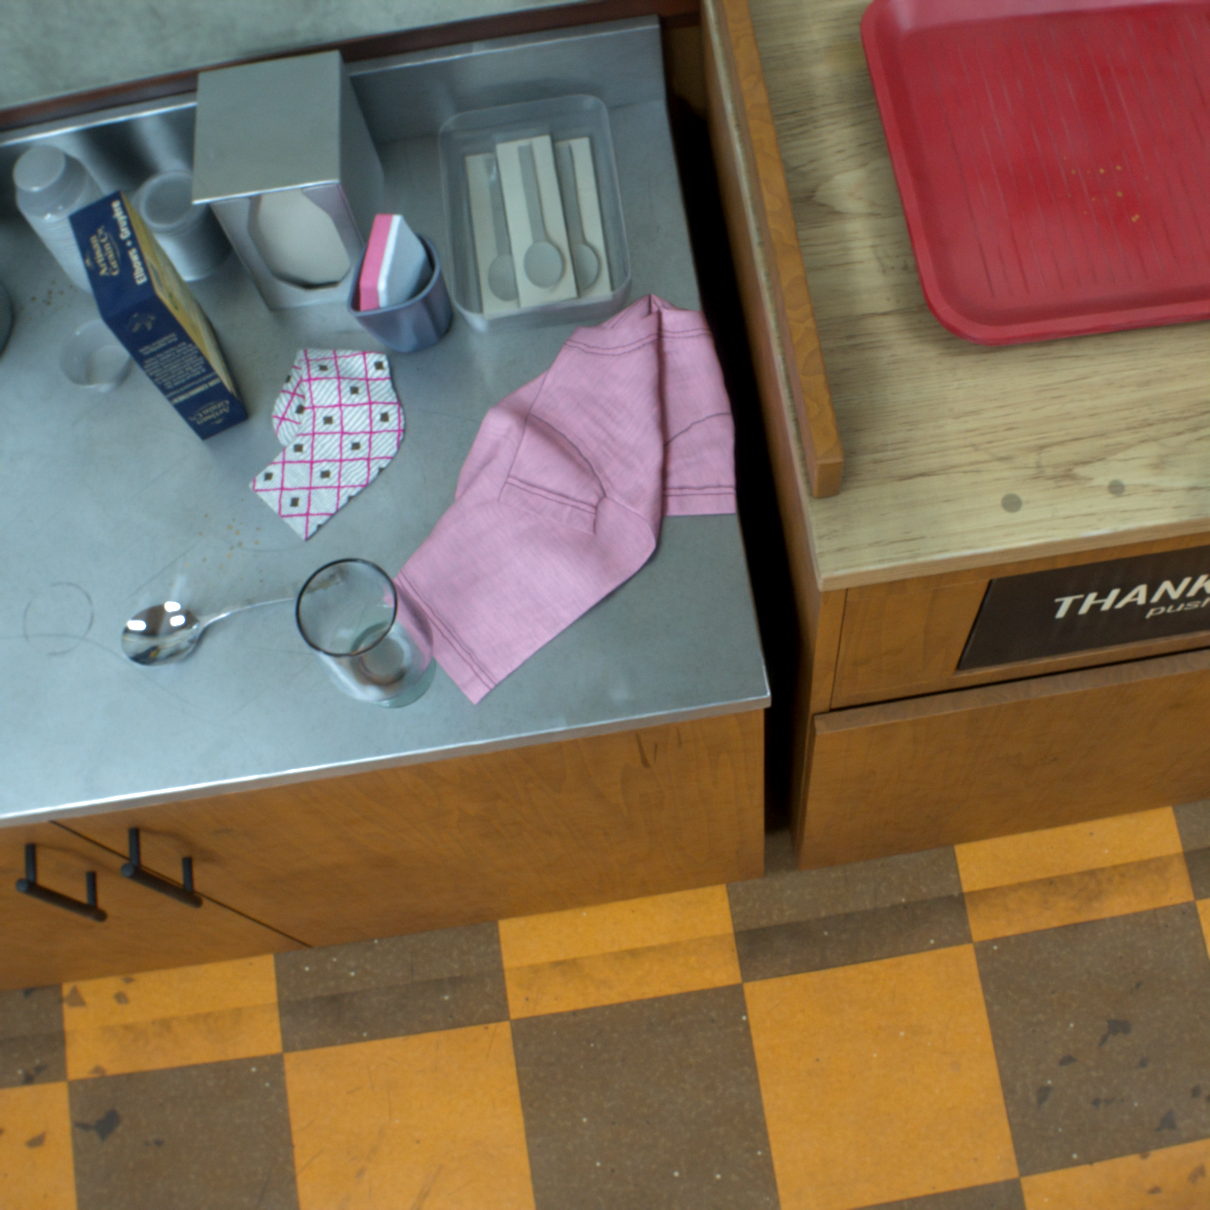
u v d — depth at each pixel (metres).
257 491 1.220
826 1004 1.971
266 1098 1.923
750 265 1.179
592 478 1.217
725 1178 1.898
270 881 1.495
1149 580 1.136
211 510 1.220
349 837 1.374
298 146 1.136
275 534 1.213
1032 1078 1.940
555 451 1.214
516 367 1.263
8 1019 1.949
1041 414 1.006
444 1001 1.968
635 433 1.231
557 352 1.268
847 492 0.987
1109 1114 1.925
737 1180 1.897
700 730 1.230
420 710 1.165
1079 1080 1.939
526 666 1.178
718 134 1.292
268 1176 1.890
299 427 1.240
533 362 1.264
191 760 1.151
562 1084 1.935
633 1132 1.916
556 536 1.196
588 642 1.184
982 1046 1.954
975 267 1.029
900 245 1.049
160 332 1.089
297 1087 1.928
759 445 1.395
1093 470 0.993
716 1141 1.913
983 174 1.054
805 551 1.099
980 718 1.349
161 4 1.141
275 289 1.249
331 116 1.146
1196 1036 1.957
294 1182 1.888
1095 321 0.997
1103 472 0.993
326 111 1.147
